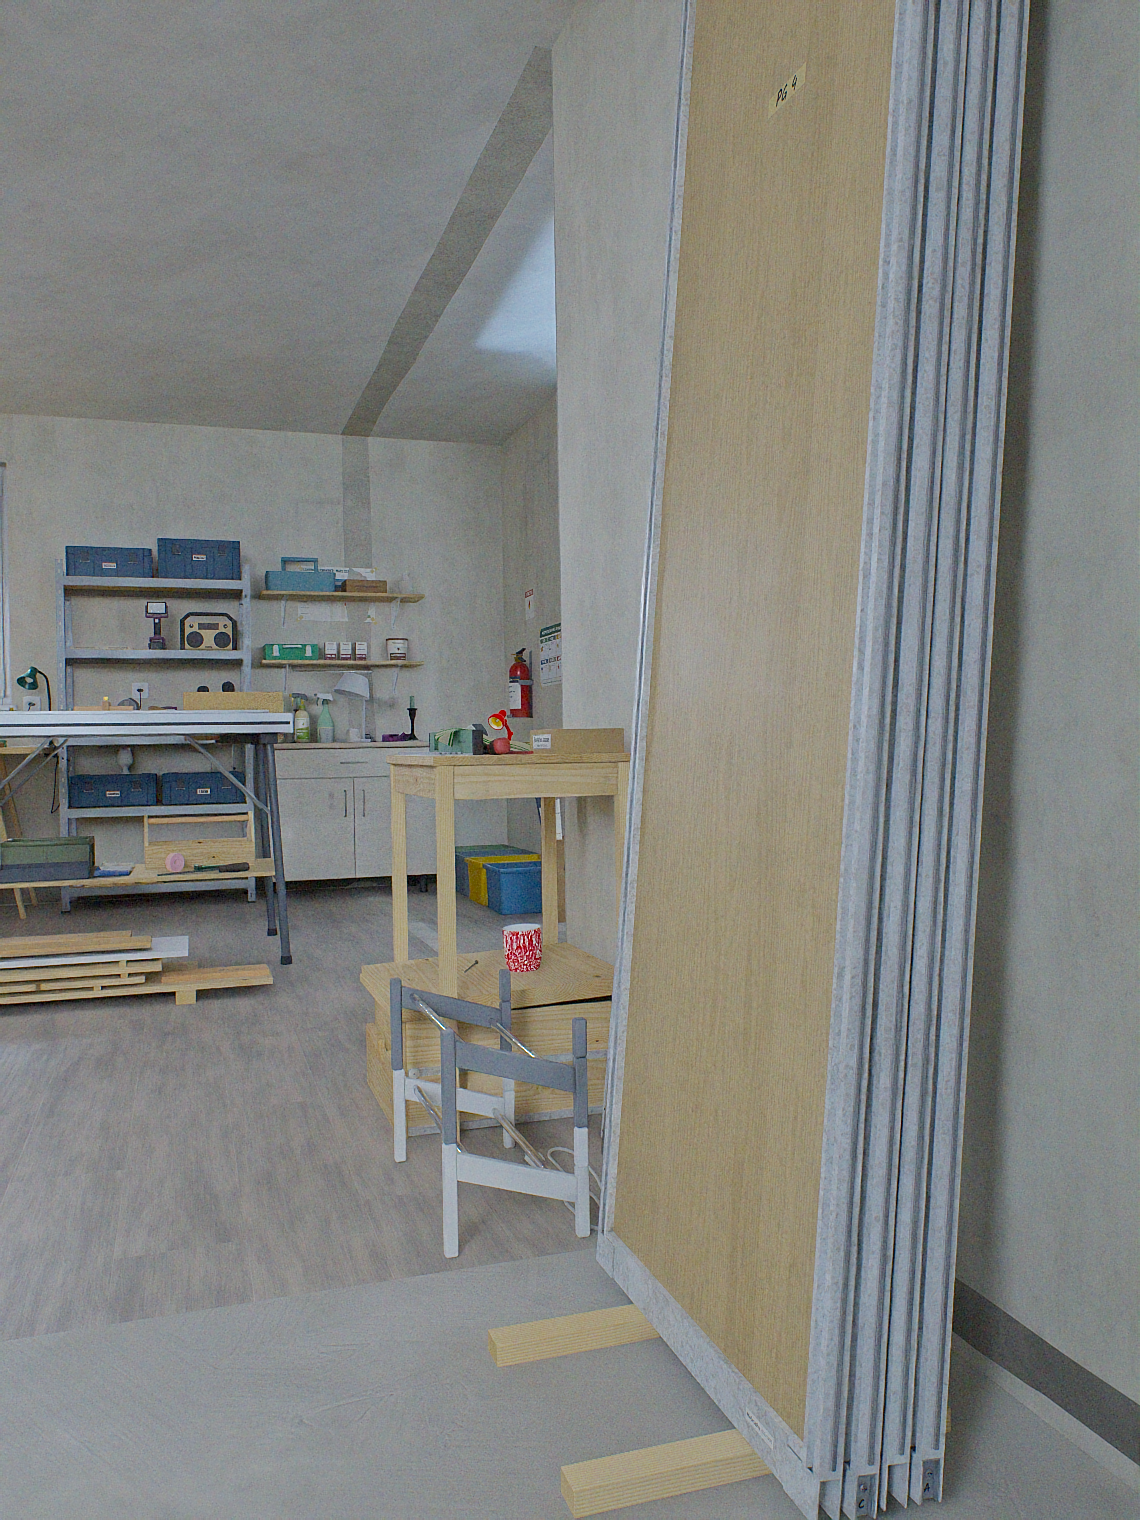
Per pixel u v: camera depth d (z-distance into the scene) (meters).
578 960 2.617
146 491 6.158
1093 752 1.226
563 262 2.862
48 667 6.012
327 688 6.448
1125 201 1.172
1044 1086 1.306
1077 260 1.236
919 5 1.133
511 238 4.001
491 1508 1.180
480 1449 1.279
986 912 1.395
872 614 1.119
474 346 5.075
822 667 1.221
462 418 6.184
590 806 2.744
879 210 1.180
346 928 5.005
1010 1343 1.366
